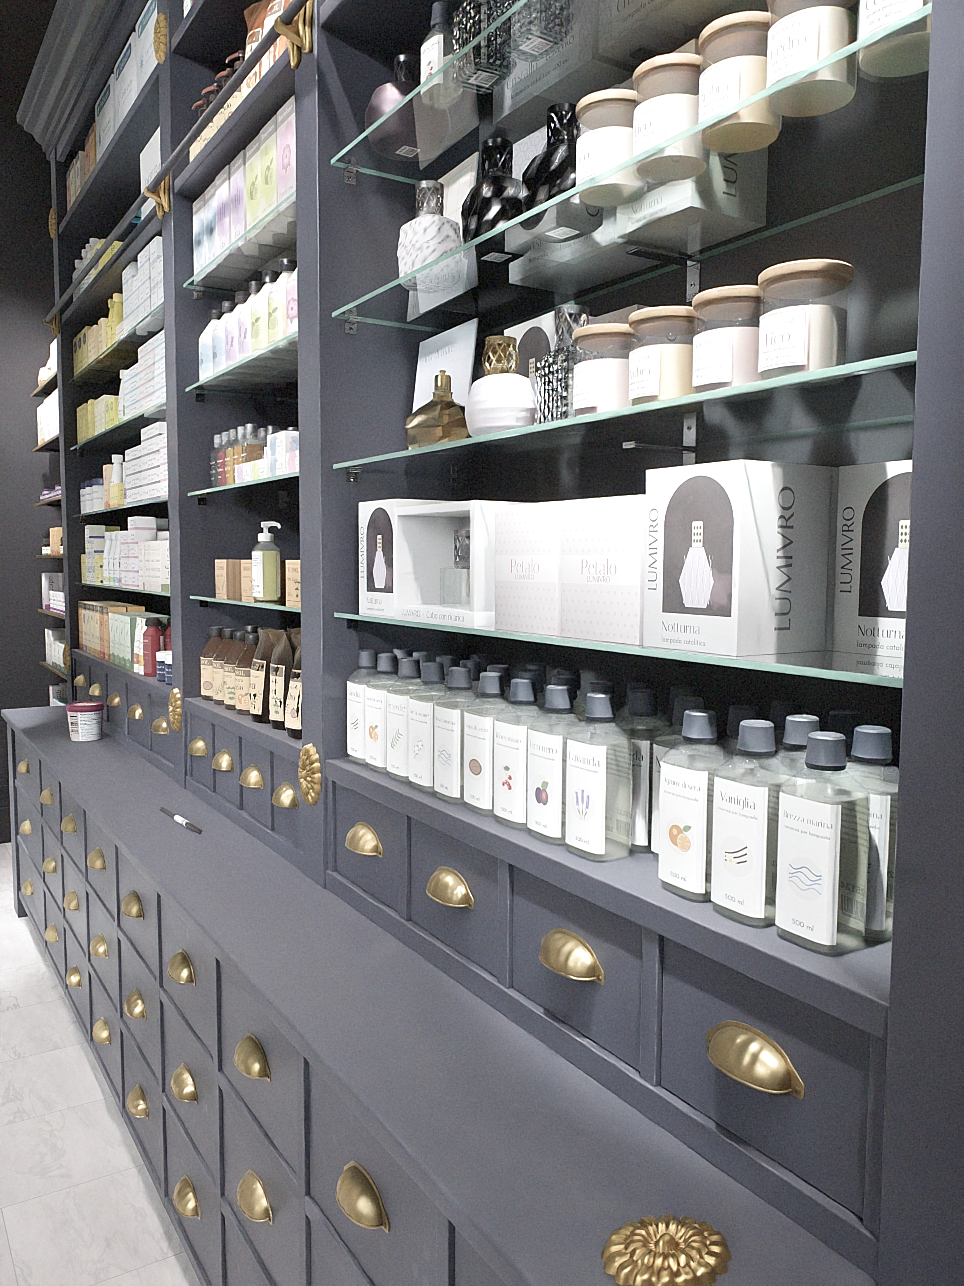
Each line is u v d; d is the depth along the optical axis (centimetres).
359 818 162.5
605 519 109.8
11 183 454.1
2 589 465.1
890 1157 77.4
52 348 416.6
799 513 97.1
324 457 167.0
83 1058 268.3
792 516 96.7
